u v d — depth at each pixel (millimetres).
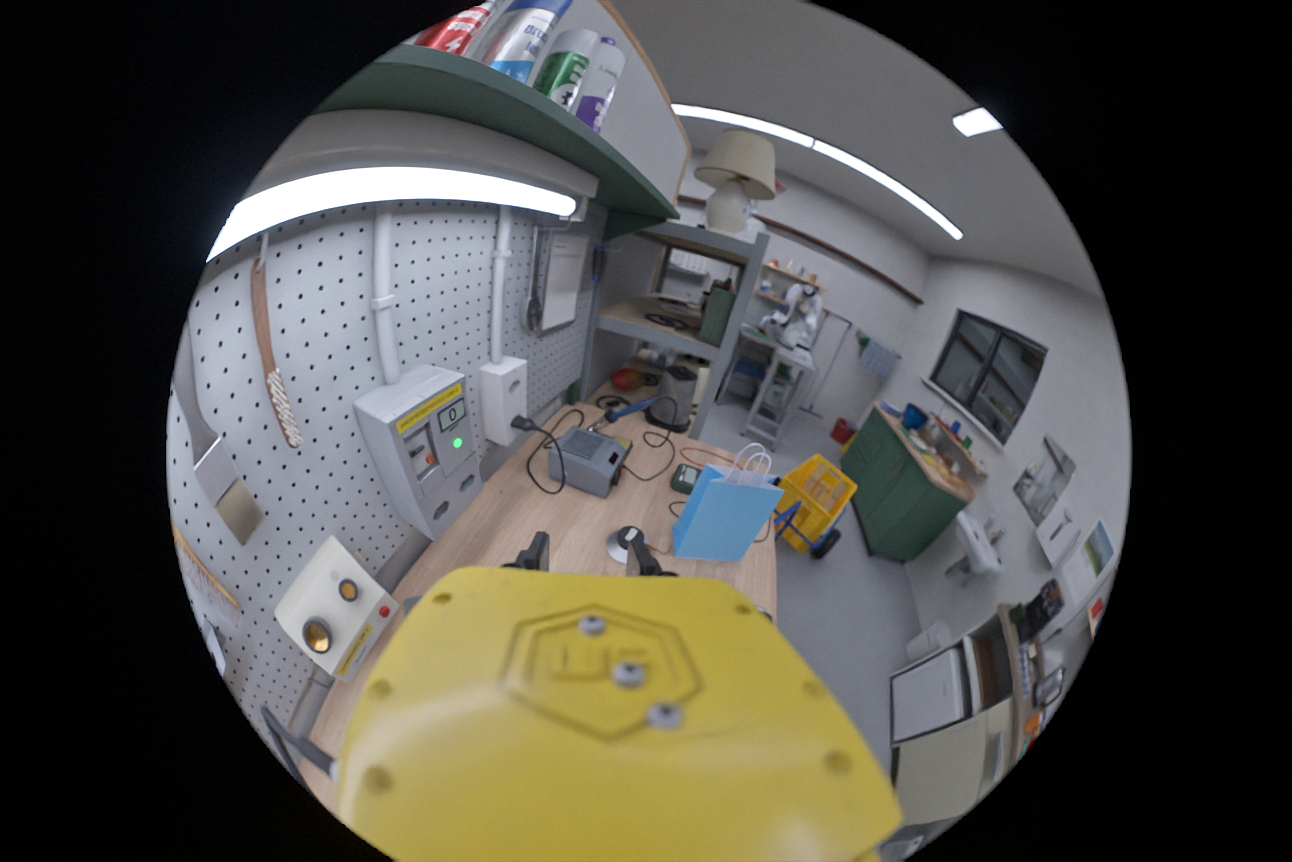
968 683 524
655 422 1066
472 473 381
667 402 1004
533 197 228
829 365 3197
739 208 608
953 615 1095
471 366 414
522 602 65
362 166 57
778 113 942
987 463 1210
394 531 328
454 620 51
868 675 1094
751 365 3454
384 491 298
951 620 1091
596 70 130
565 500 639
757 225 2256
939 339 1931
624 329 833
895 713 806
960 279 1465
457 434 324
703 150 2083
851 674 1111
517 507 590
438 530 328
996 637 611
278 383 98
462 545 481
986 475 1172
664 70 702
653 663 51
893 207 1492
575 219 327
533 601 66
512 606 62
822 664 1174
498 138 124
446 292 296
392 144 53
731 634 62
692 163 2221
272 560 108
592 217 544
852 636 1322
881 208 1674
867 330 2782
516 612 60
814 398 3498
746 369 3180
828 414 3554
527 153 164
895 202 1376
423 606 52
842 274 2525
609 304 1025
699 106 1140
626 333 839
